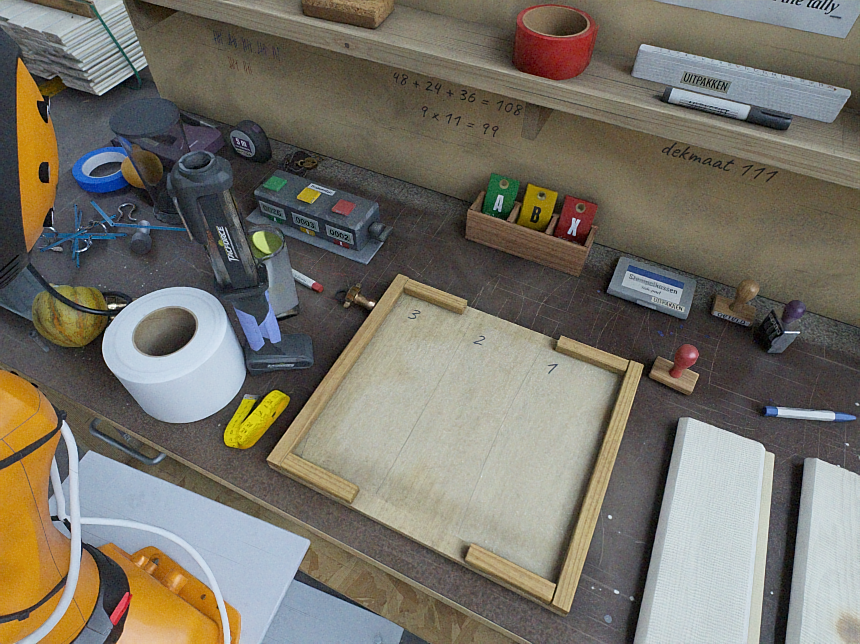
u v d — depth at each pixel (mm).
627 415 737
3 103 165
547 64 678
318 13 783
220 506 717
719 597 608
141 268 928
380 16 770
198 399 725
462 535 656
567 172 898
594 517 654
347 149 1080
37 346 830
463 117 911
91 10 2640
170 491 729
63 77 2741
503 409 759
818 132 630
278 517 1335
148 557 669
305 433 729
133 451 819
